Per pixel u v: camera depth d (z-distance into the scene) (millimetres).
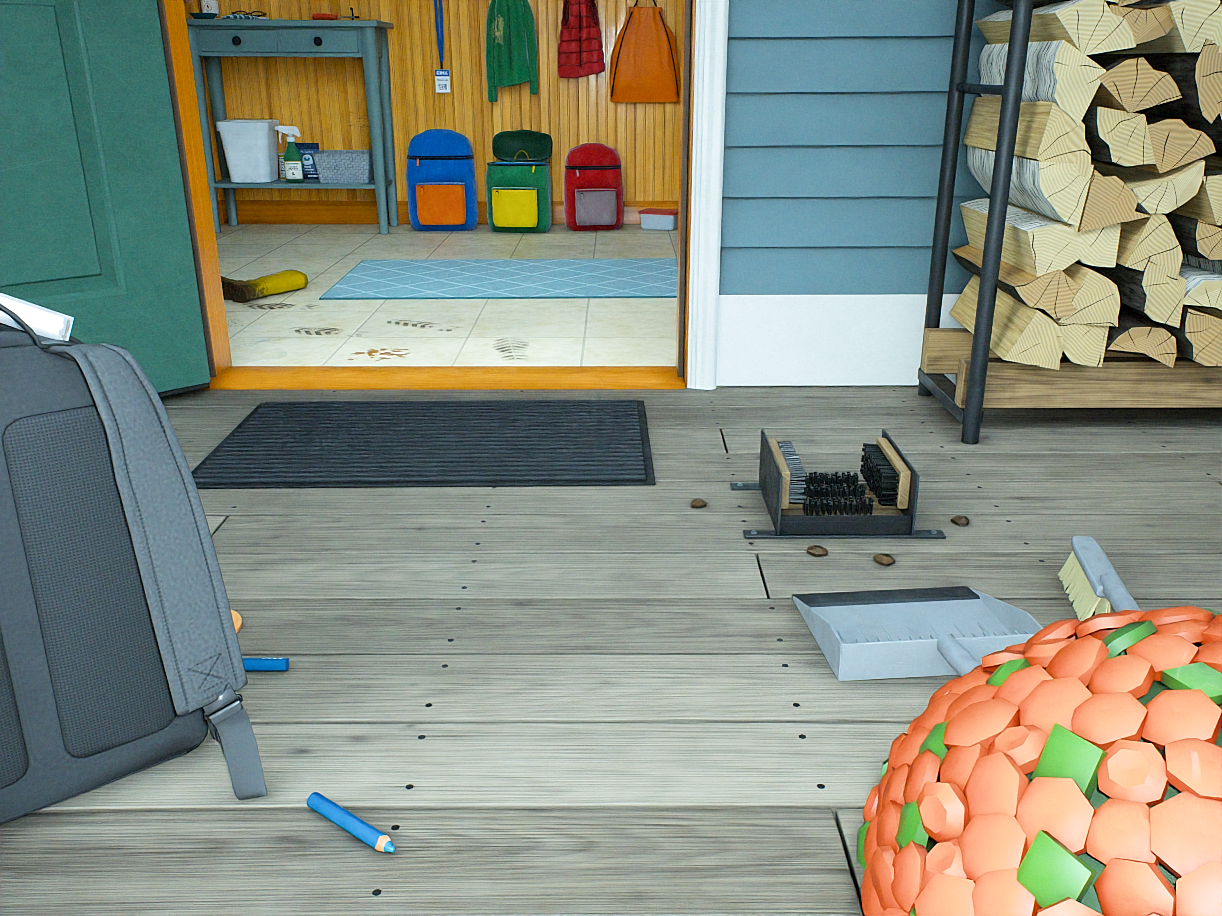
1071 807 480
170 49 2187
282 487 1808
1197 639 562
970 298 2224
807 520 1612
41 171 2002
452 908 911
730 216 2256
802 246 2271
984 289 1919
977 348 1955
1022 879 475
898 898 532
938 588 1459
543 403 2223
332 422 2110
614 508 1726
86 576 992
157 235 2174
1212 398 2017
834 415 2182
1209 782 462
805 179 2228
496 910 909
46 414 940
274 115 4653
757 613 1395
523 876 946
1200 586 1470
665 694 1217
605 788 1060
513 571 1512
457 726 1159
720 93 2148
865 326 2330
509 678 1249
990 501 1753
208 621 990
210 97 4543
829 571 1511
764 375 2367
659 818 1018
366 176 4486
